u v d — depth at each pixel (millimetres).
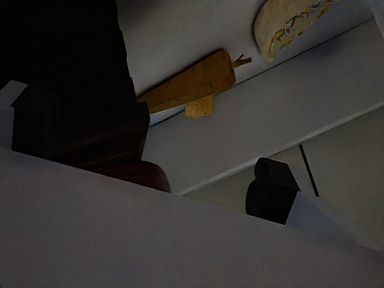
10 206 57
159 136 453
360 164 403
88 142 200
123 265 55
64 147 196
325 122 407
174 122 452
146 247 59
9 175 62
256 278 62
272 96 428
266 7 327
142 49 327
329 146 415
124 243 59
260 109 428
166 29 316
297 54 433
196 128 443
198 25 326
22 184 62
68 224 58
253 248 68
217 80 355
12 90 106
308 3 308
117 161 218
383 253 83
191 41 342
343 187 403
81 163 206
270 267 65
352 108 403
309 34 403
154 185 231
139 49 326
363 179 400
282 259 68
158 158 447
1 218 55
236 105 437
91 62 220
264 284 61
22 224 55
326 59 422
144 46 325
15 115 100
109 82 218
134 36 309
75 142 198
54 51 216
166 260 59
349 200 399
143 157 452
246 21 345
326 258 73
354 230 103
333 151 413
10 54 210
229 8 320
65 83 208
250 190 130
